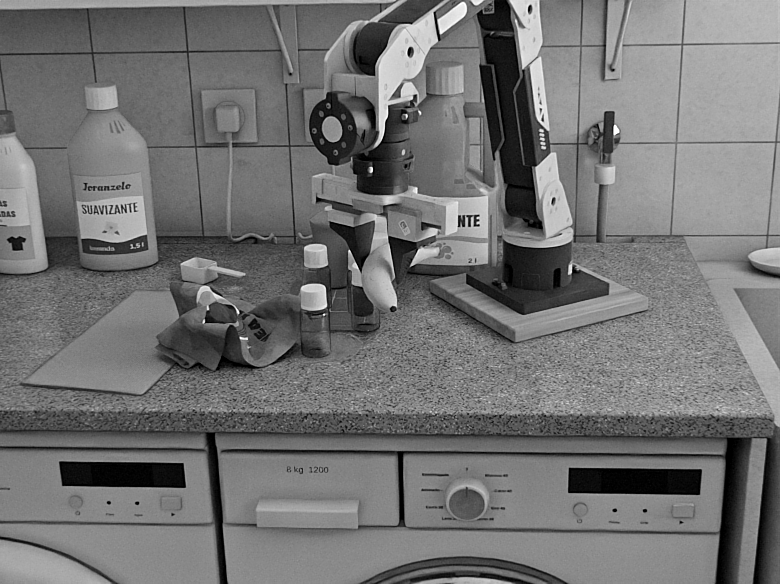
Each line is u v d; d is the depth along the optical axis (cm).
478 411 131.7
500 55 143.1
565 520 139.8
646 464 136.4
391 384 138.8
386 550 143.7
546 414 131.0
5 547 144.9
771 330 178.5
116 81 185.1
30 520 145.3
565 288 157.4
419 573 142.1
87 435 140.6
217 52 182.4
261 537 144.3
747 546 137.8
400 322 156.6
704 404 131.8
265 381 140.4
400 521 143.9
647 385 136.7
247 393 137.5
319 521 139.2
